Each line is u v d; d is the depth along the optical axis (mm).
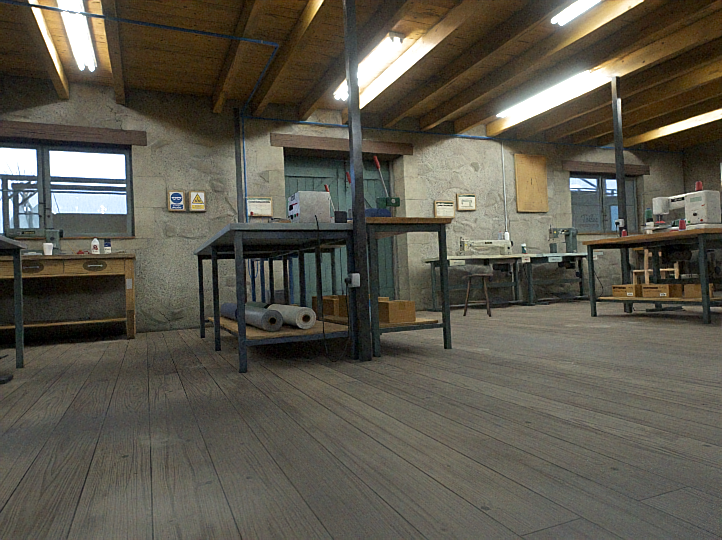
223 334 5155
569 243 7937
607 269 8825
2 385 2849
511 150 8087
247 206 6110
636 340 3431
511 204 8045
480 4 4071
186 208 6072
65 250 5556
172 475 1349
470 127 7342
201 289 4888
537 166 8241
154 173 5946
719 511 1030
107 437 1731
